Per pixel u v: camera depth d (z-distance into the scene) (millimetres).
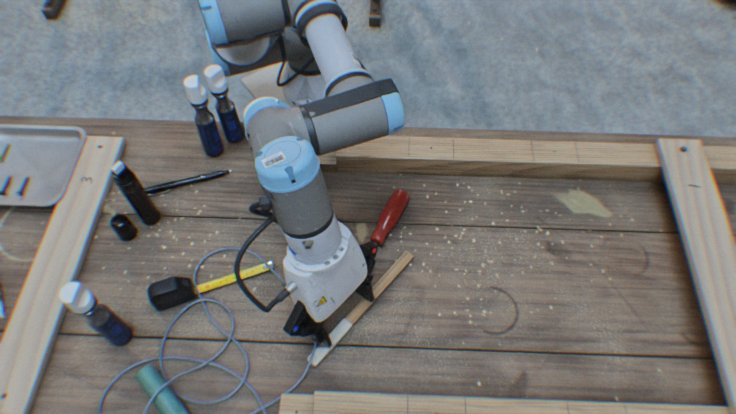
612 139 968
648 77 2068
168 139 971
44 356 758
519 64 2104
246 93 2030
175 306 810
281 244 863
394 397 699
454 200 904
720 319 735
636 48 2148
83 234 856
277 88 1120
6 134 969
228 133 938
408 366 764
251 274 828
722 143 963
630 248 858
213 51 918
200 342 782
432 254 853
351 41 2170
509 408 692
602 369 761
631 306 808
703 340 782
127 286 827
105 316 711
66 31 2206
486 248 858
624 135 973
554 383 752
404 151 899
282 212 575
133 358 771
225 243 864
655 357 771
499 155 895
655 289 822
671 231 874
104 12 2264
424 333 788
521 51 2140
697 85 2047
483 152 898
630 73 2079
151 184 922
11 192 912
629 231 877
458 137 971
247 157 950
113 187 919
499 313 804
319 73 1027
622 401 739
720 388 747
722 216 817
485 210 894
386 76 2073
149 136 974
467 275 835
